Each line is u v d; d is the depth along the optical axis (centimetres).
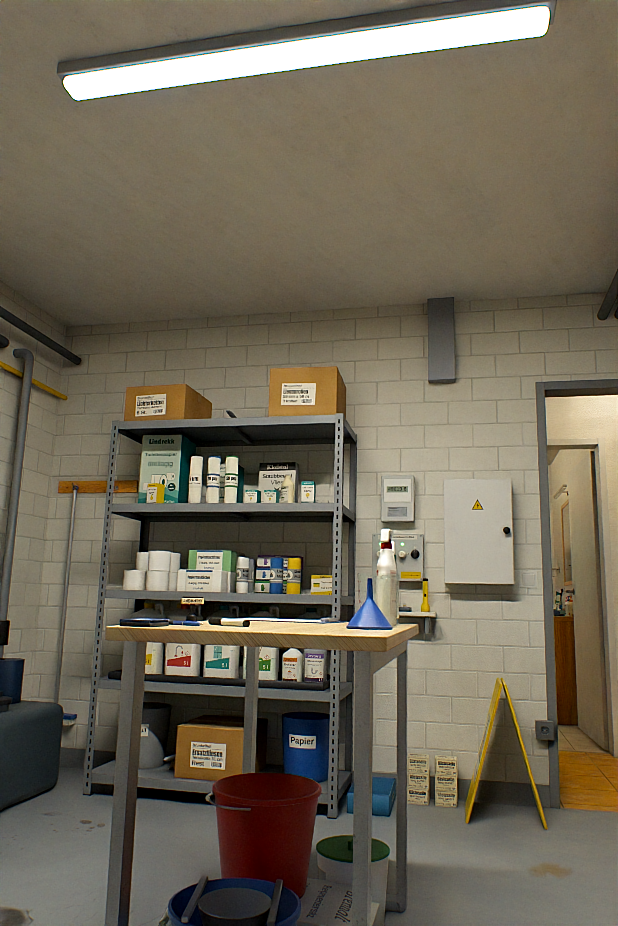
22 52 213.7
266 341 402.0
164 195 289.1
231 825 175.3
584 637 520.3
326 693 311.5
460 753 337.9
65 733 382.1
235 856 174.0
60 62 216.9
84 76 214.3
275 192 285.0
